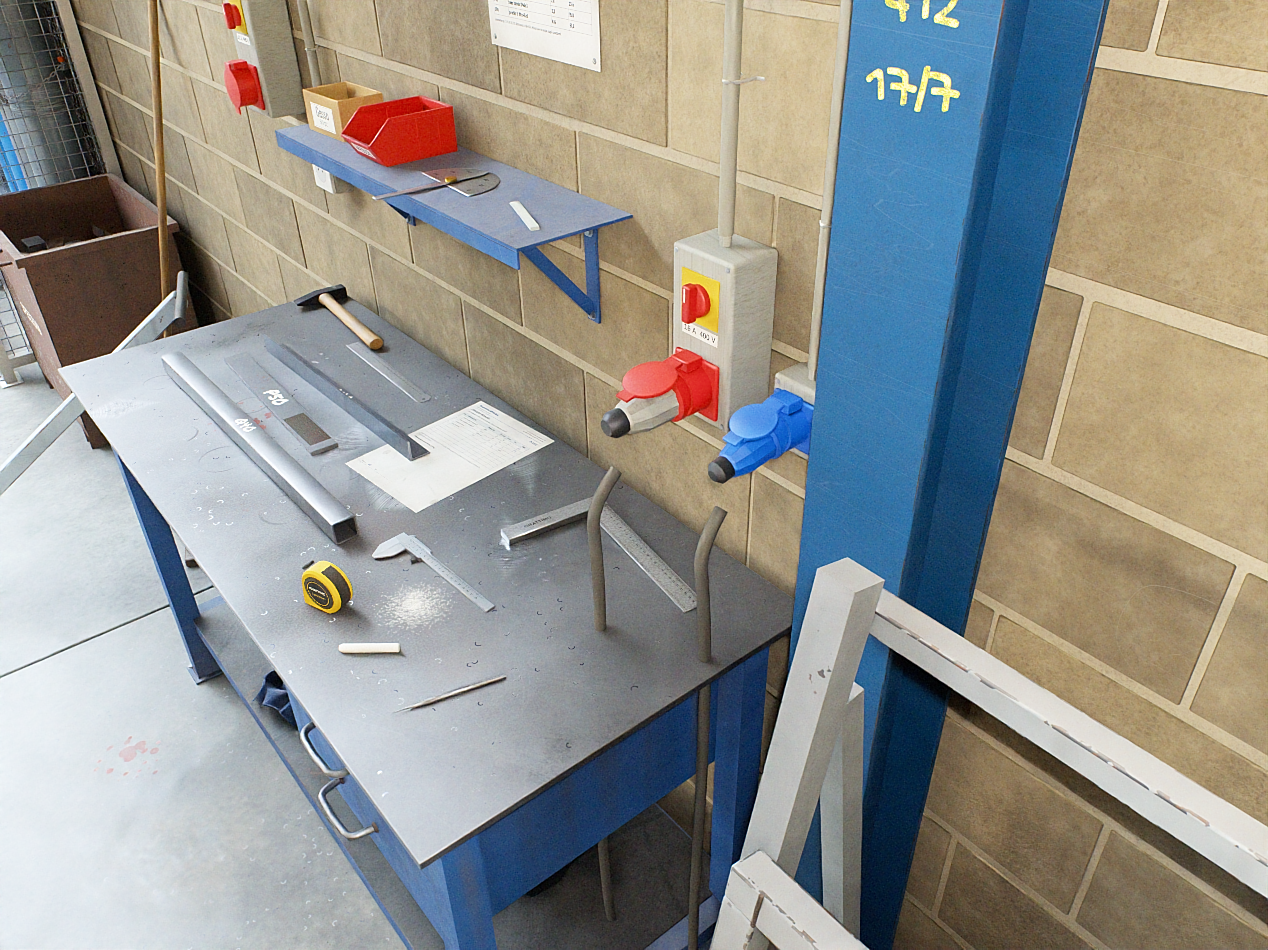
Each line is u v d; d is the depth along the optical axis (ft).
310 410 6.132
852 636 2.719
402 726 3.996
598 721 3.999
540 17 4.633
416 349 6.803
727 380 4.137
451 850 3.554
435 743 3.920
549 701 4.094
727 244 4.007
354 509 5.250
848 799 3.254
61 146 11.947
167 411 6.154
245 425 5.735
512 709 4.061
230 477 5.526
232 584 4.755
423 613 4.552
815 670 2.778
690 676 4.197
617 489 5.360
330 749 4.774
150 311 10.767
